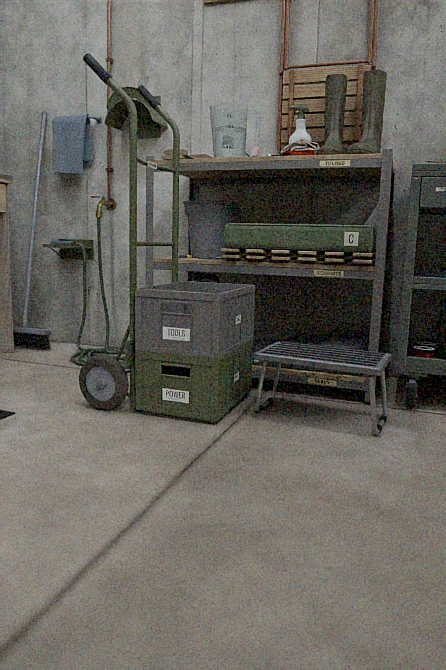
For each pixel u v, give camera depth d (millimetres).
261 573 916
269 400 1886
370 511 1142
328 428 1662
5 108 2845
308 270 1926
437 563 952
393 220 2244
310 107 2239
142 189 2633
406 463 1402
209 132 2466
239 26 2338
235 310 1746
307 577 907
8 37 2769
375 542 1020
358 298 2348
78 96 2677
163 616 801
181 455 1423
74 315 2896
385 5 2117
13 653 713
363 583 892
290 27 2262
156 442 1510
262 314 2517
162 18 2456
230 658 720
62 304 2913
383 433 1627
